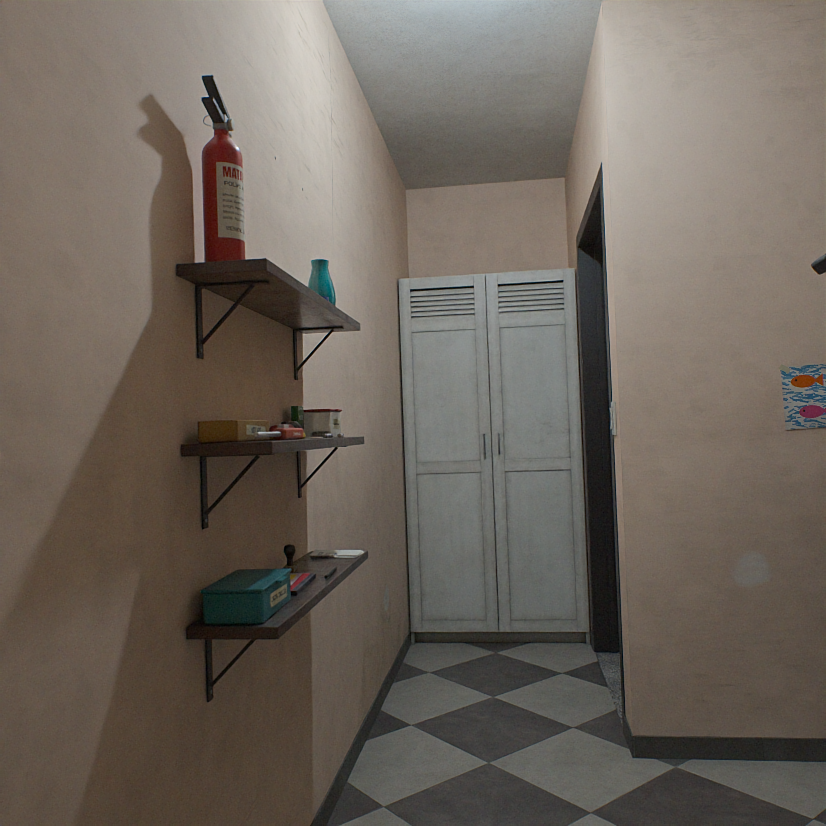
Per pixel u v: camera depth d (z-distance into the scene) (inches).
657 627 97.41
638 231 98.75
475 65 116.44
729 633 96.24
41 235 36.46
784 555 95.57
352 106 115.08
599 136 107.73
